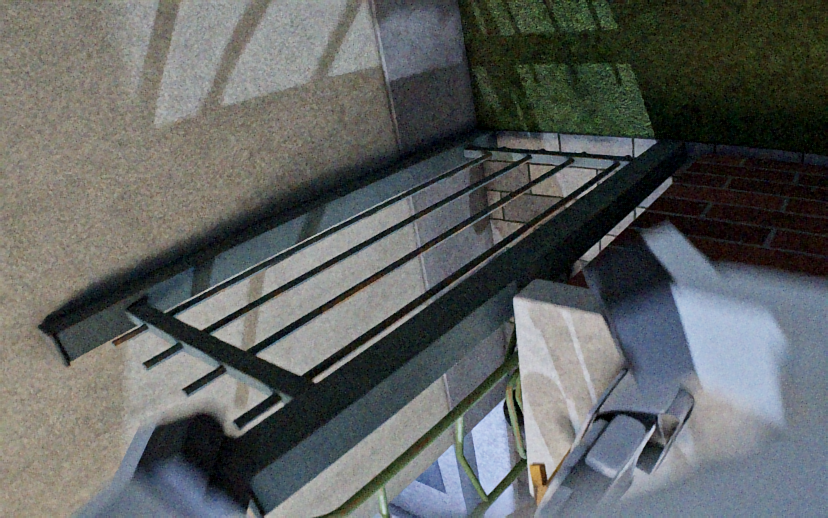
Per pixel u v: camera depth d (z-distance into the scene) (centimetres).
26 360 82.8
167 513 8.5
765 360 6.0
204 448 9.2
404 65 134.6
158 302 93.3
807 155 109.8
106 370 94.5
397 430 163.4
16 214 77.9
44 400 86.0
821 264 72.0
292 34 110.1
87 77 81.8
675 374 7.5
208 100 99.9
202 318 108.6
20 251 79.5
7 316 79.4
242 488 9.3
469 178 163.3
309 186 122.5
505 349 198.8
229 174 106.9
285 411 56.7
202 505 8.7
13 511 82.7
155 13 87.6
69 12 76.4
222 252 101.5
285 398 62.9
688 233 87.5
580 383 71.6
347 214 123.0
